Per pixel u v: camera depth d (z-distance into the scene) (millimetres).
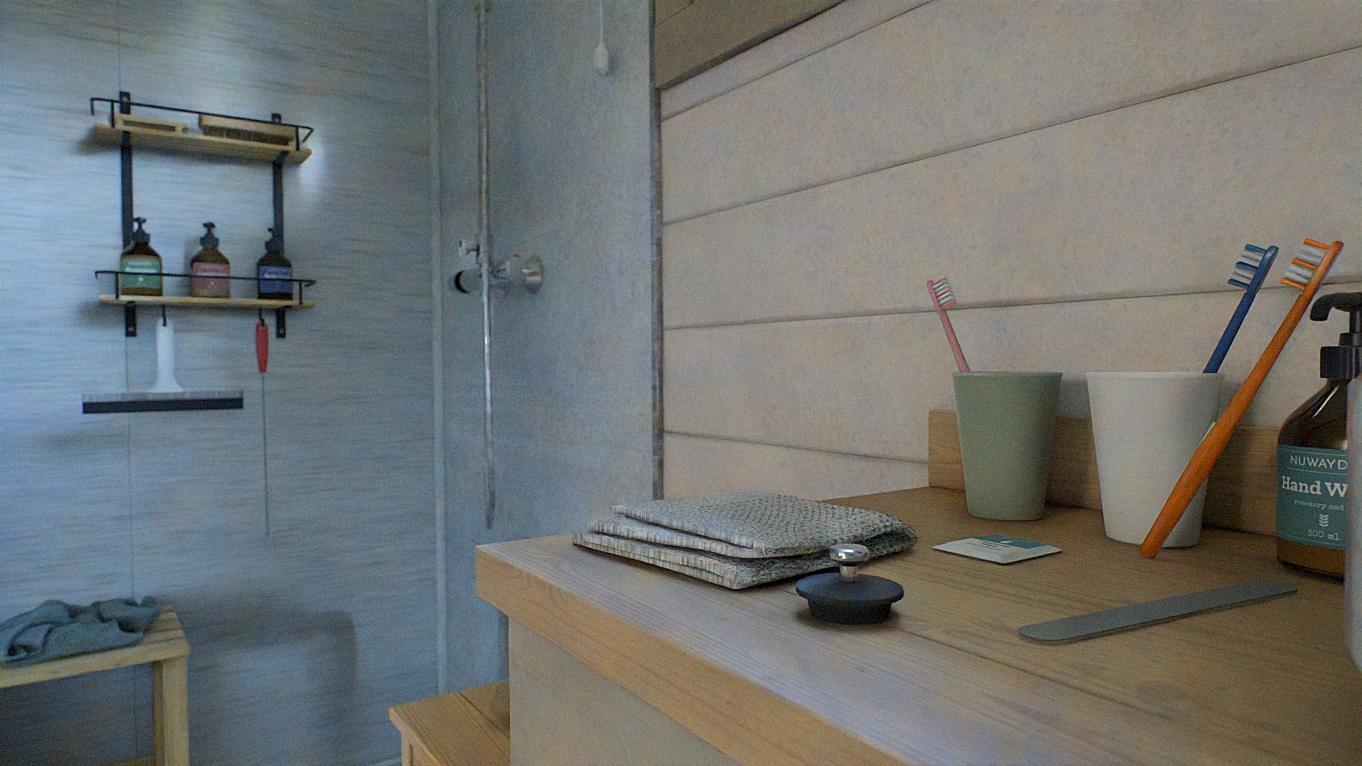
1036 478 592
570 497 1386
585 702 440
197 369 1658
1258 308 554
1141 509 510
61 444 1541
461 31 1765
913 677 303
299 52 1750
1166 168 600
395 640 1882
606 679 421
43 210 1520
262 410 1724
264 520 1730
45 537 1530
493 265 1431
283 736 1758
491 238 1501
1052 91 672
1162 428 498
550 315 1434
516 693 518
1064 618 364
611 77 1243
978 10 727
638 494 1204
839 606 363
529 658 500
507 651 1629
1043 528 570
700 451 1088
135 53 1592
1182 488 463
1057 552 499
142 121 1512
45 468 1528
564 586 431
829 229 883
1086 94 649
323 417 1789
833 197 877
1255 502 545
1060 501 658
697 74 1075
